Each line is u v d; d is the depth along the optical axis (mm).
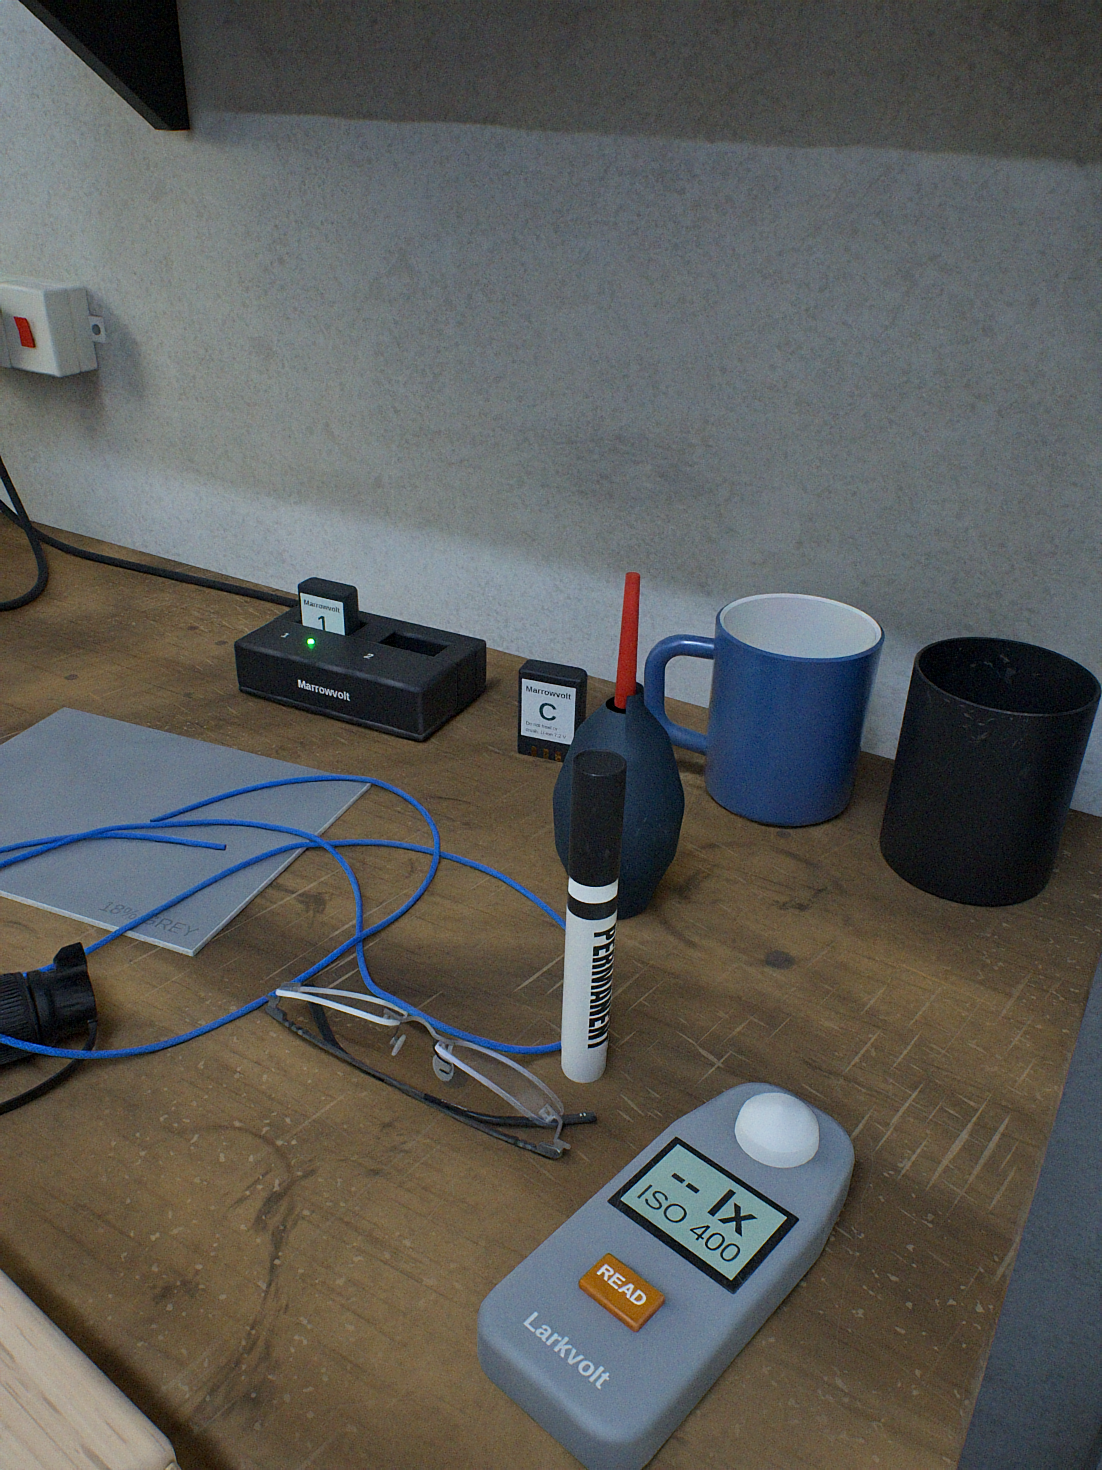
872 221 564
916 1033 477
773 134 570
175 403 840
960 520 601
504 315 682
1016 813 524
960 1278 380
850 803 626
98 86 759
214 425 830
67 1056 436
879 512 620
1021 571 596
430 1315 363
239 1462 323
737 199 591
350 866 564
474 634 791
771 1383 347
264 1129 424
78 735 658
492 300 682
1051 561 587
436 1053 433
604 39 591
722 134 581
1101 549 573
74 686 716
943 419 585
